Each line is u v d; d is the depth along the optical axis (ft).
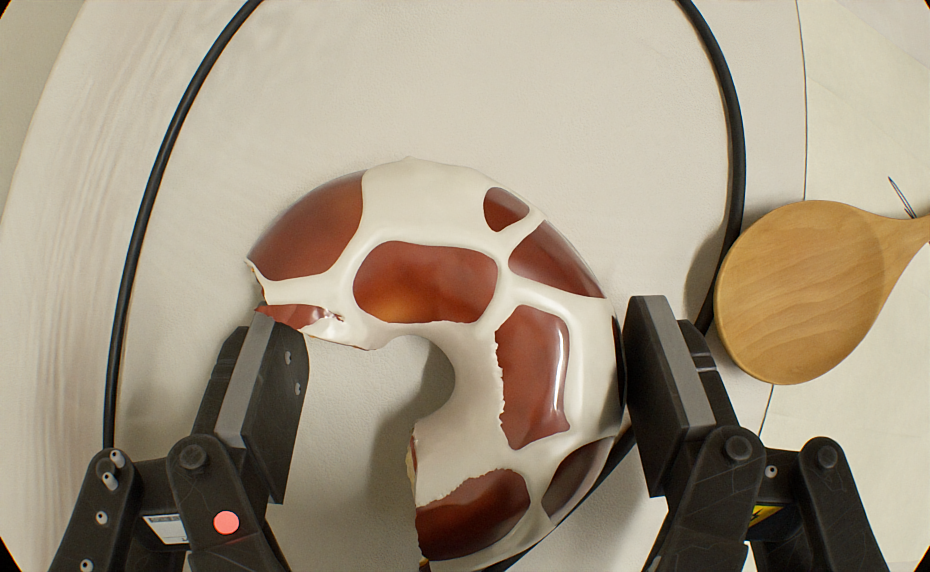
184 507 0.228
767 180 0.457
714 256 0.450
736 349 0.410
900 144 0.471
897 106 0.475
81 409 0.416
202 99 0.440
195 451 0.252
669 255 0.448
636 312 0.367
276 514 0.421
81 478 0.410
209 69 0.435
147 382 0.423
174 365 0.425
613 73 0.456
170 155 0.436
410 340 0.435
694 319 0.446
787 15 0.474
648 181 0.451
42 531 0.400
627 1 0.463
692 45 0.463
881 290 0.409
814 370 0.407
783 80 0.466
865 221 0.414
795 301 0.435
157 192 0.433
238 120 0.440
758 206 0.455
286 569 0.268
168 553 0.260
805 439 0.442
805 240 0.433
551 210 0.446
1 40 0.402
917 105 0.479
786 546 0.262
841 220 0.423
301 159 0.440
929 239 0.416
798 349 0.422
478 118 0.449
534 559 0.428
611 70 0.457
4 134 0.457
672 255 0.448
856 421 0.446
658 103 0.457
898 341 0.454
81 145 0.432
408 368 0.434
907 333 0.456
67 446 0.411
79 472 0.410
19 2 0.405
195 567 0.186
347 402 0.430
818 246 0.434
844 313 0.425
